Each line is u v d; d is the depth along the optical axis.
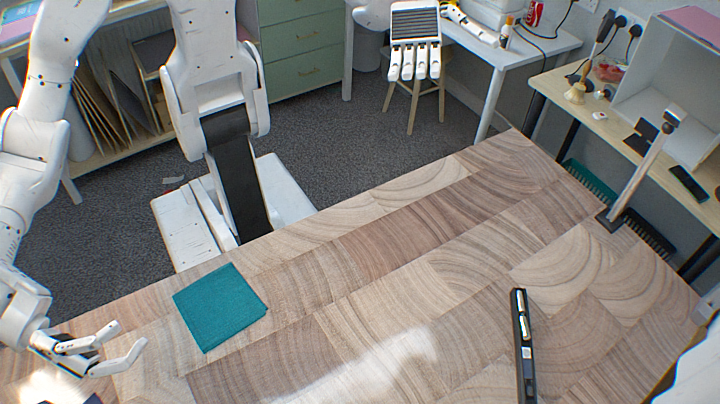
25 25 1.376
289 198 1.510
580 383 0.707
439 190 1.022
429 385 0.711
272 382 0.705
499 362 0.740
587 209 0.999
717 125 1.297
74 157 1.860
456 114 2.505
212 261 0.865
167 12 2.071
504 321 0.796
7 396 0.628
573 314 0.805
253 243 0.900
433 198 1.004
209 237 1.383
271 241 0.905
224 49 0.843
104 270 1.700
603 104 1.374
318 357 0.740
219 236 1.233
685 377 0.660
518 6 1.631
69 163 1.890
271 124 2.378
